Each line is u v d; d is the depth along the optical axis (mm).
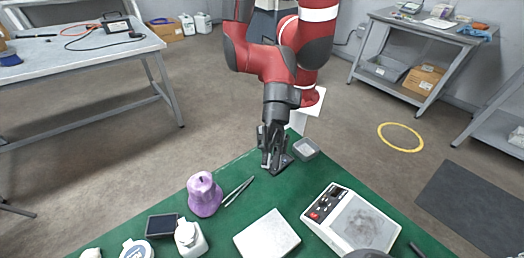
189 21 3356
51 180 1437
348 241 461
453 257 499
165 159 1601
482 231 1279
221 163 1592
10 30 2453
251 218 551
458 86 2164
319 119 2013
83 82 2346
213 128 1871
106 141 1715
